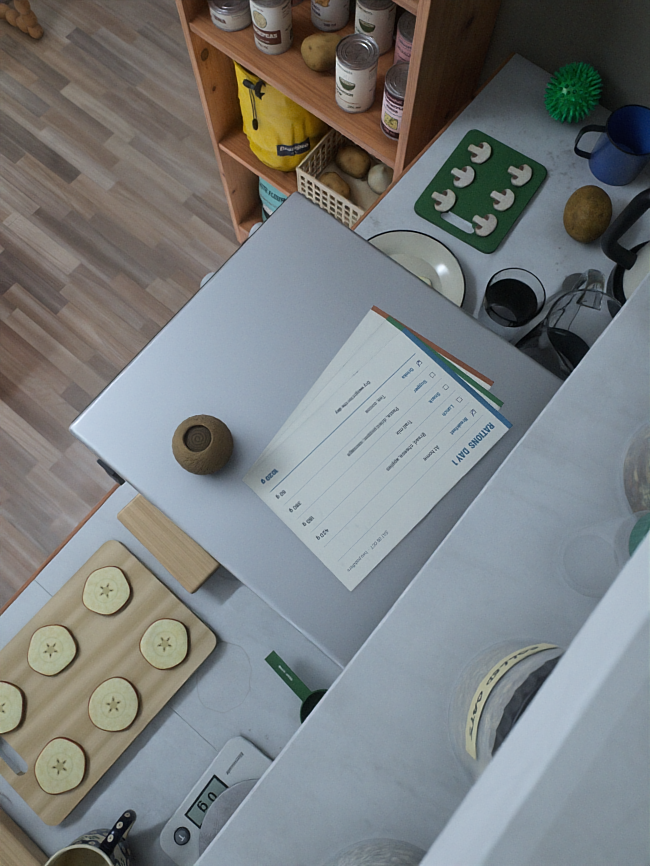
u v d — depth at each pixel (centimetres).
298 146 145.7
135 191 207.2
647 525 31.3
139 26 224.7
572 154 103.4
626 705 8.7
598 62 100.8
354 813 38.7
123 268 200.0
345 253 63.7
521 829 8.3
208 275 65.9
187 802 78.0
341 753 39.5
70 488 181.8
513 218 99.6
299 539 56.4
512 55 108.7
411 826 38.5
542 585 42.1
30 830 78.5
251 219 192.9
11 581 175.2
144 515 84.7
